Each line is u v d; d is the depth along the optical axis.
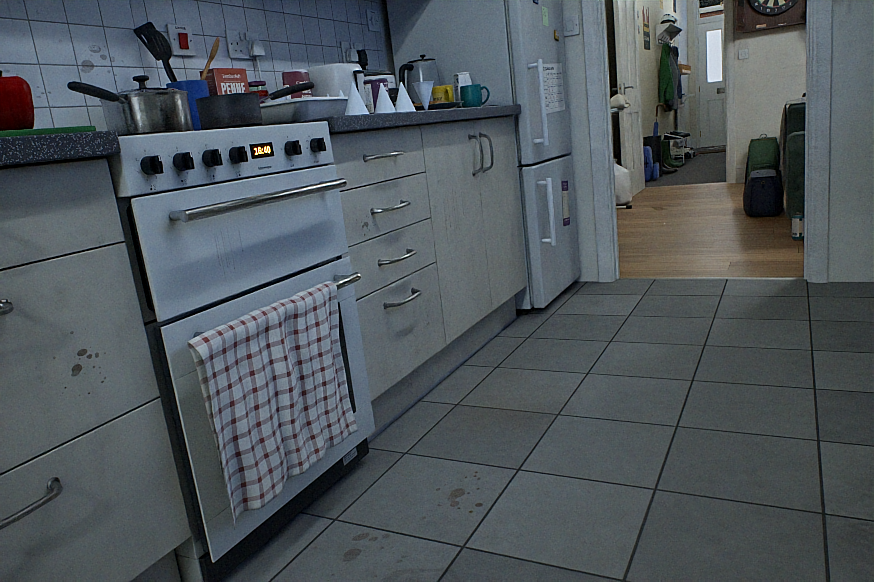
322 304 1.456
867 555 1.222
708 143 11.670
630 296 3.074
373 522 1.517
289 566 1.395
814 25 2.707
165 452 1.220
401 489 1.644
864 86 2.692
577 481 1.584
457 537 1.424
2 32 1.514
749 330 2.449
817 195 2.851
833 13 2.677
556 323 2.807
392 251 1.910
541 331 2.726
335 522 1.536
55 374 1.037
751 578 1.200
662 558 1.281
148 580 1.266
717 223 4.580
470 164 2.369
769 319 2.540
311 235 1.537
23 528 0.995
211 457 1.276
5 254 0.970
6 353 0.972
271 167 1.427
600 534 1.376
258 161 1.392
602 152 3.227
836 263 2.898
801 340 2.292
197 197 1.242
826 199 2.838
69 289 1.057
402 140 1.955
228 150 1.318
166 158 1.188
